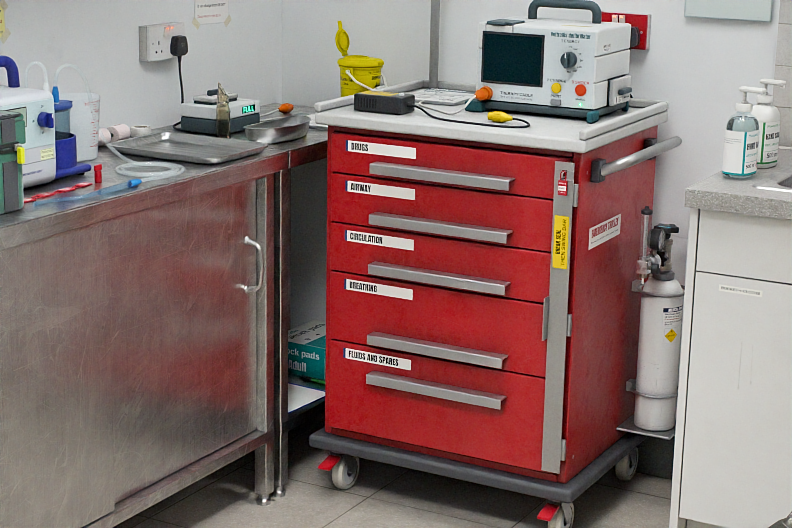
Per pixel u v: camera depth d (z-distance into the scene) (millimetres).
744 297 3371
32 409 3117
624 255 3840
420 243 3726
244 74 4347
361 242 3804
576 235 3549
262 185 3749
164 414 3551
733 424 3442
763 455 3423
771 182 3413
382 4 4308
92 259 3218
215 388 3718
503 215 3605
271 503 3969
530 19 3888
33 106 3189
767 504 3442
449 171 3633
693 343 3448
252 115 4020
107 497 3370
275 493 4005
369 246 3796
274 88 4489
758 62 3841
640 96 4005
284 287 3879
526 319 3631
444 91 4092
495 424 3729
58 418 3191
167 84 4046
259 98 4428
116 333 3357
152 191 3304
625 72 3846
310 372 4313
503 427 3720
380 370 3854
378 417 3886
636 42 3923
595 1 4011
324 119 3772
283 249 3851
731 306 3389
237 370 3791
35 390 3117
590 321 3695
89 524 3333
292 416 4007
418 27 4269
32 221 2989
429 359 3780
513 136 3541
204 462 3688
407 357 3809
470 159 3616
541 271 3587
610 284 3781
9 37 3516
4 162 2994
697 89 3929
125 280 3359
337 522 3862
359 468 4211
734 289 3377
